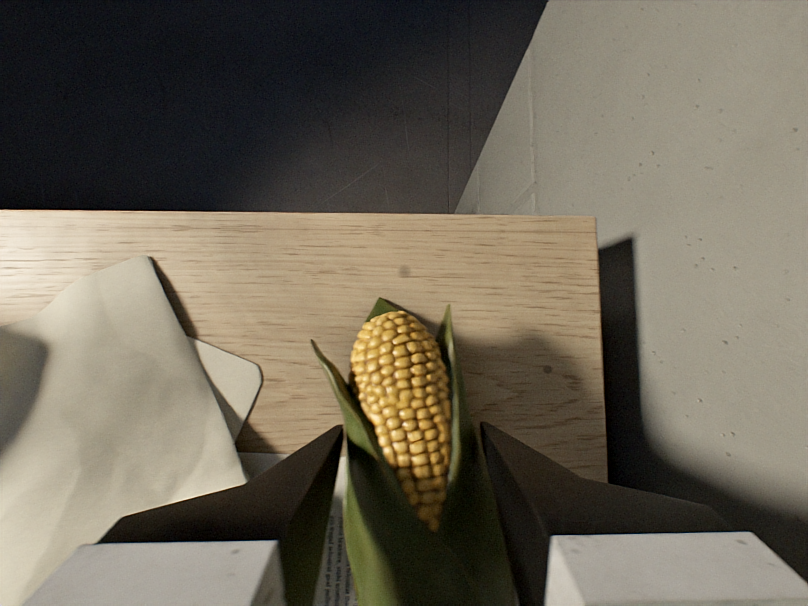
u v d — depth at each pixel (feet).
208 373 0.533
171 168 3.623
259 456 0.526
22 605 0.171
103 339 0.501
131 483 0.449
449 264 0.558
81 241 0.557
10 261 0.553
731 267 0.433
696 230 0.486
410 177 3.633
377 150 3.658
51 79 3.705
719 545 0.193
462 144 3.671
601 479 0.529
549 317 0.551
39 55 3.730
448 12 3.814
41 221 0.559
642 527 0.214
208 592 0.175
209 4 3.800
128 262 0.542
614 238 0.677
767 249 0.390
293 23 3.787
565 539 0.199
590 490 0.251
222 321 0.547
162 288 0.551
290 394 0.537
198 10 3.793
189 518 0.228
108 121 3.666
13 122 3.657
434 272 0.556
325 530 0.313
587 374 0.543
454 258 0.559
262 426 0.532
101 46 3.745
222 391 0.531
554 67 0.959
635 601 0.166
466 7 3.820
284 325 0.547
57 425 0.468
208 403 0.518
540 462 0.297
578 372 0.543
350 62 3.749
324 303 0.550
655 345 0.564
